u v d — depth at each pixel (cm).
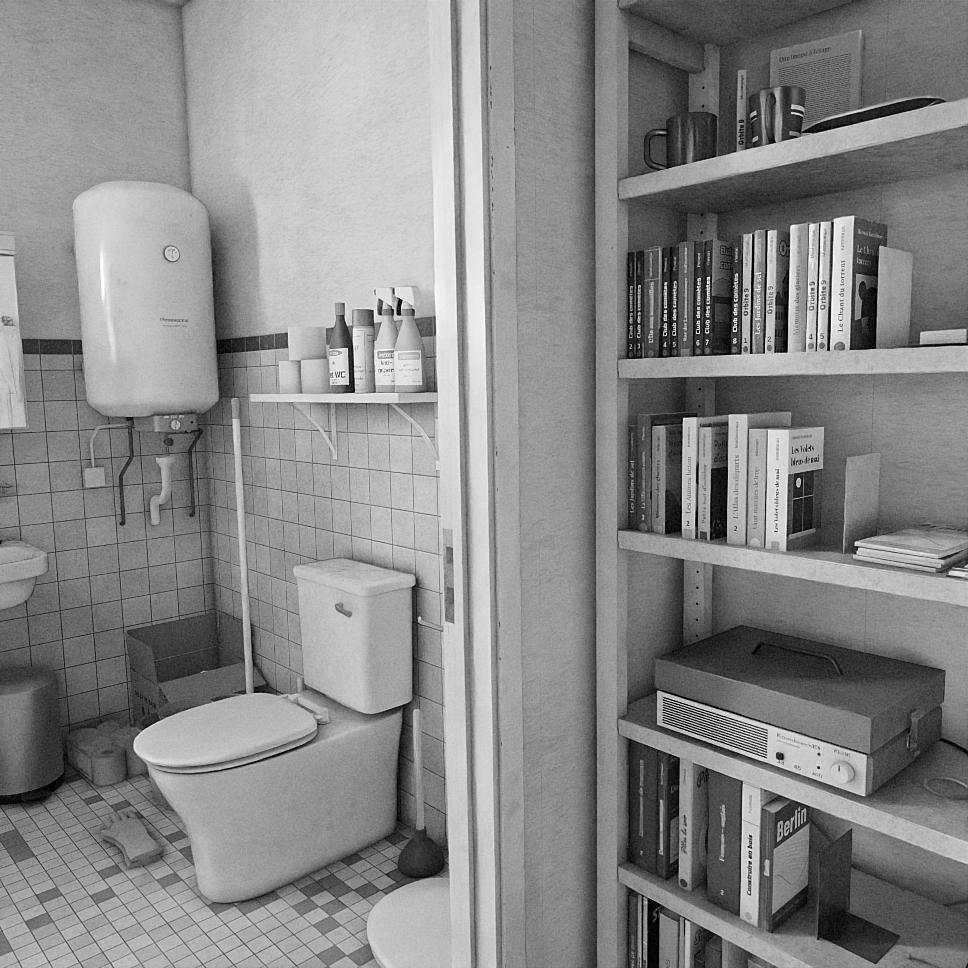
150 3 311.4
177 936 206.6
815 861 151.1
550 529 142.2
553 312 138.8
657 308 135.9
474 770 140.5
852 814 117.3
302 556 288.3
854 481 121.7
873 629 145.9
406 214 230.3
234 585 329.7
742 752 130.1
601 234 140.0
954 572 105.6
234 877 218.1
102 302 273.8
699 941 145.1
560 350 140.6
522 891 142.7
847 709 117.7
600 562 146.8
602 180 138.8
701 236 156.2
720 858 137.3
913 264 135.6
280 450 292.8
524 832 143.5
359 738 230.9
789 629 157.6
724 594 167.2
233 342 311.3
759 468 125.9
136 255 271.7
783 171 125.0
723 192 138.4
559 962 152.5
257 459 305.9
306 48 258.9
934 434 135.6
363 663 231.7
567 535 145.2
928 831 109.9
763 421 129.8
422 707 244.9
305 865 230.0
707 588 163.9
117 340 274.3
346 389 234.0
